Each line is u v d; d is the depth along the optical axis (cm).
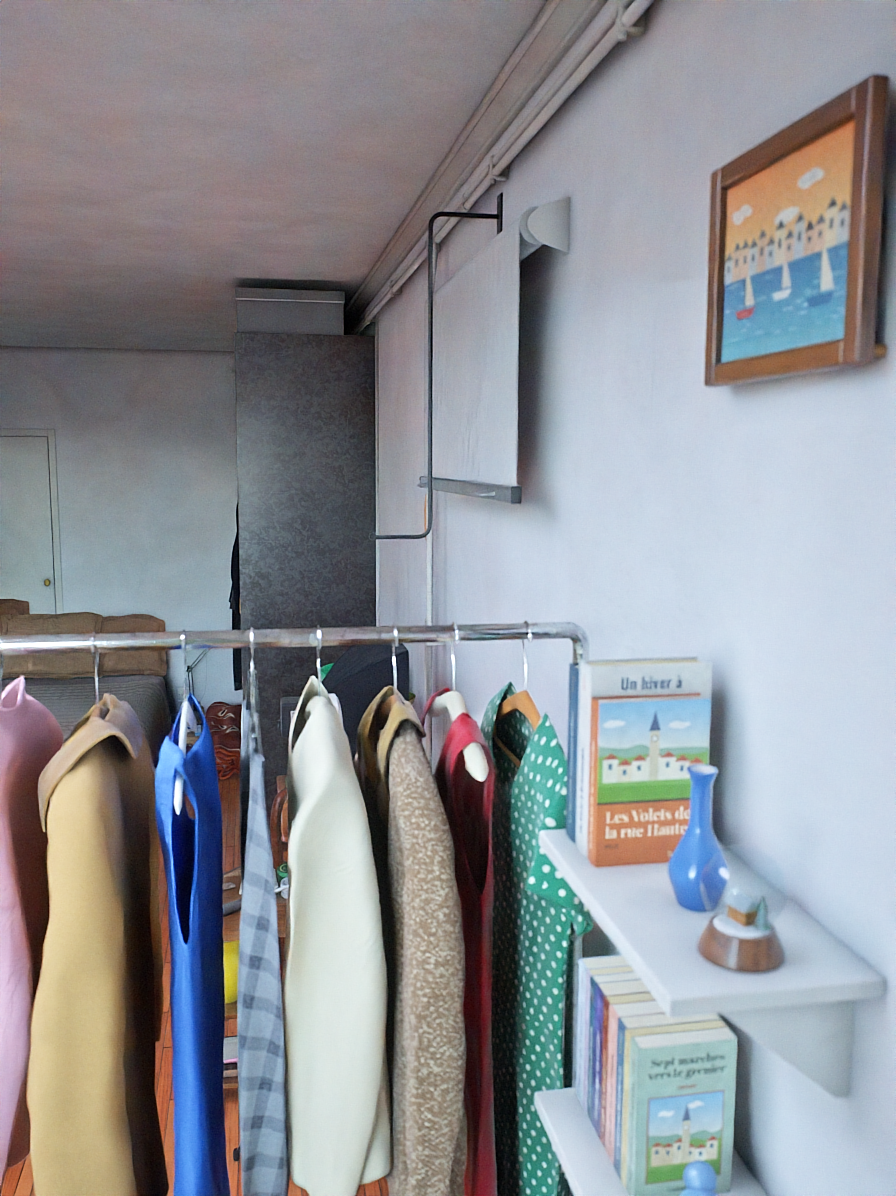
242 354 418.0
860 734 92.8
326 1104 130.2
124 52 184.9
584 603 168.9
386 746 136.6
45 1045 114.6
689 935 97.3
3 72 194.8
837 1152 97.9
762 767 110.8
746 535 113.3
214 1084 145.0
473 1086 140.6
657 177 135.5
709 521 122.3
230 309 504.8
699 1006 86.4
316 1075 131.5
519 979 146.6
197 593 722.0
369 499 435.5
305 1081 132.7
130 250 361.9
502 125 210.9
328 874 128.1
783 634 105.8
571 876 112.0
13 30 175.6
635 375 144.6
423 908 122.4
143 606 716.4
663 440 135.4
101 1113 117.5
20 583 699.3
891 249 86.9
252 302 417.4
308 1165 132.2
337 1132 129.4
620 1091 112.8
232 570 490.7
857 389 92.1
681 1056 108.3
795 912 102.3
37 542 697.8
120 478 702.1
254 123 223.8
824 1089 95.0
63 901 115.0
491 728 159.9
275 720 440.8
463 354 218.1
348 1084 128.7
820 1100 100.7
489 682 237.9
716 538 120.6
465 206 236.9
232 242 347.7
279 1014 128.7
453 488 227.4
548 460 187.4
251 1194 130.7
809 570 100.7
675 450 131.6
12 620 684.1
